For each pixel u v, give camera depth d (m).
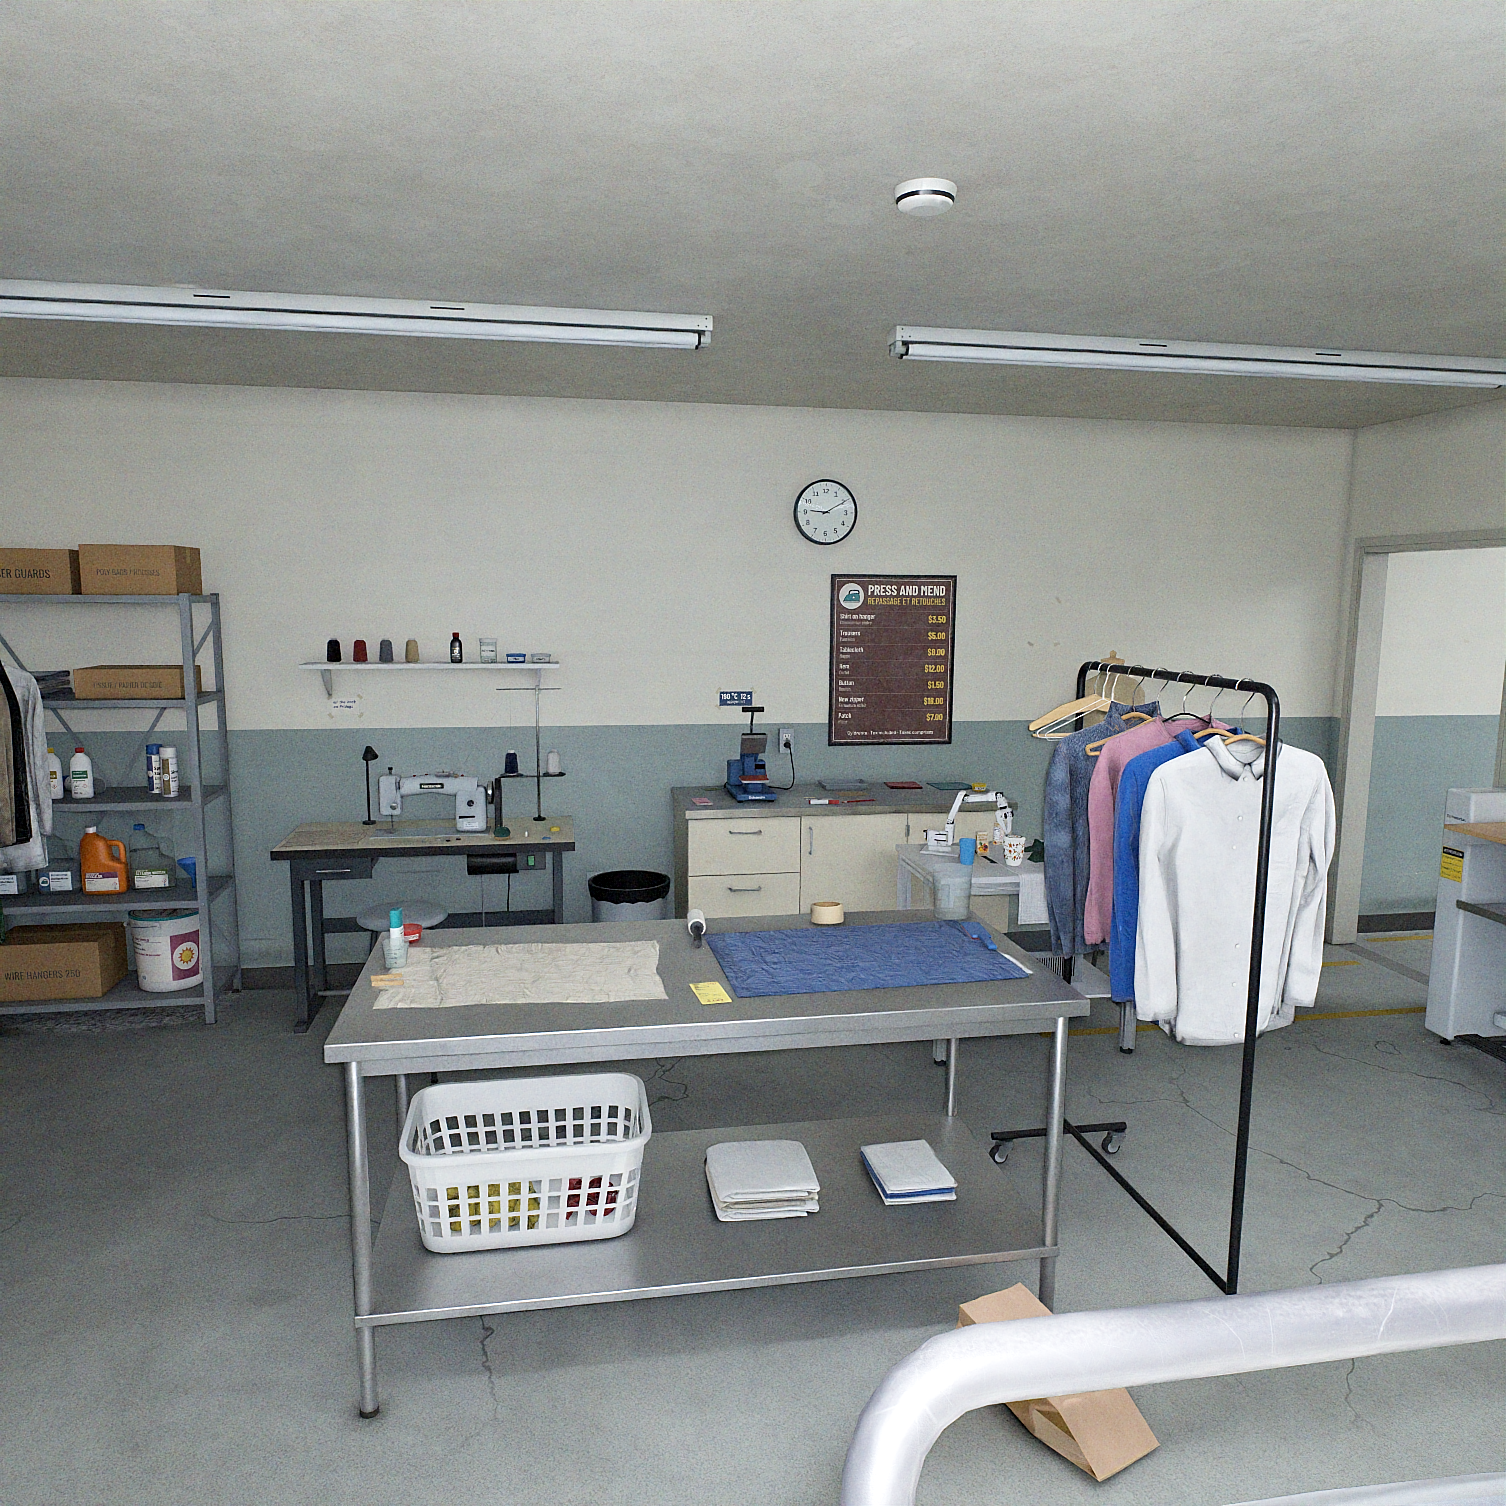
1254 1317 0.376
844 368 4.306
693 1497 2.248
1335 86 1.908
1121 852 2.716
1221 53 1.797
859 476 5.283
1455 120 2.037
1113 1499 2.250
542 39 1.771
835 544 5.308
